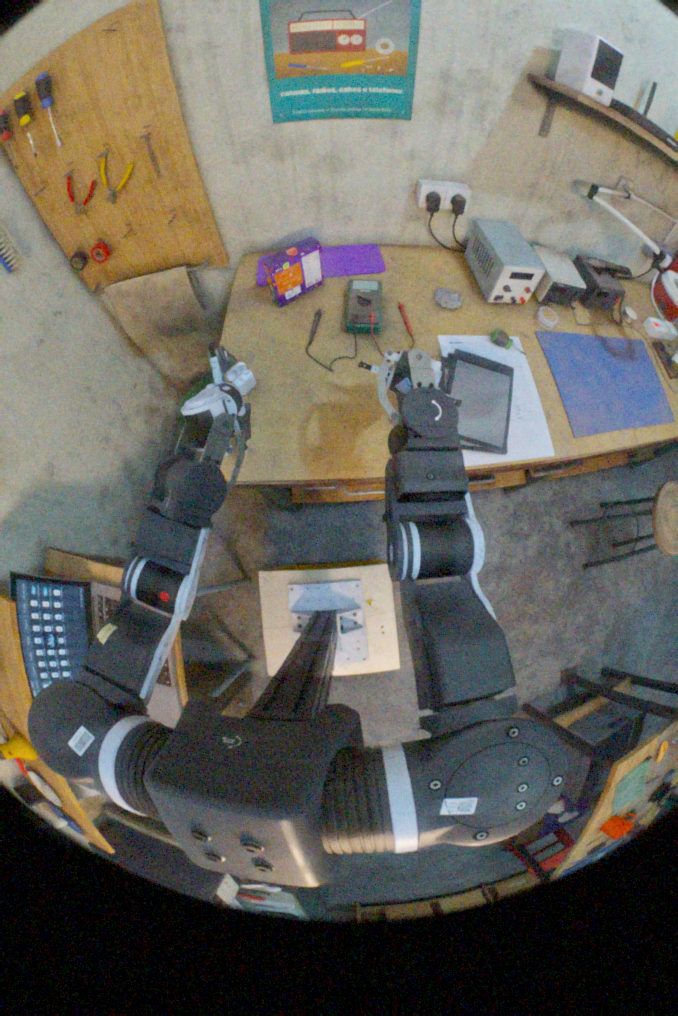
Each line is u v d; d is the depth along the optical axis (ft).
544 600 3.591
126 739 0.287
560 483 4.367
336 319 2.276
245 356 2.142
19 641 0.729
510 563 3.885
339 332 2.223
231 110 1.405
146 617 0.802
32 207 1.416
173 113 1.267
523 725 0.347
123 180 1.559
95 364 2.824
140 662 0.572
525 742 0.305
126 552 3.050
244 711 2.486
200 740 0.361
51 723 0.208
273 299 2.335
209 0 0.524
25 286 1.625
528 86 1.157
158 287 2.541
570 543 3.938
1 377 1.468
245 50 0.987
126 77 0.847
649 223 1.961
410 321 2.271
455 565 0.824
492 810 0.180
